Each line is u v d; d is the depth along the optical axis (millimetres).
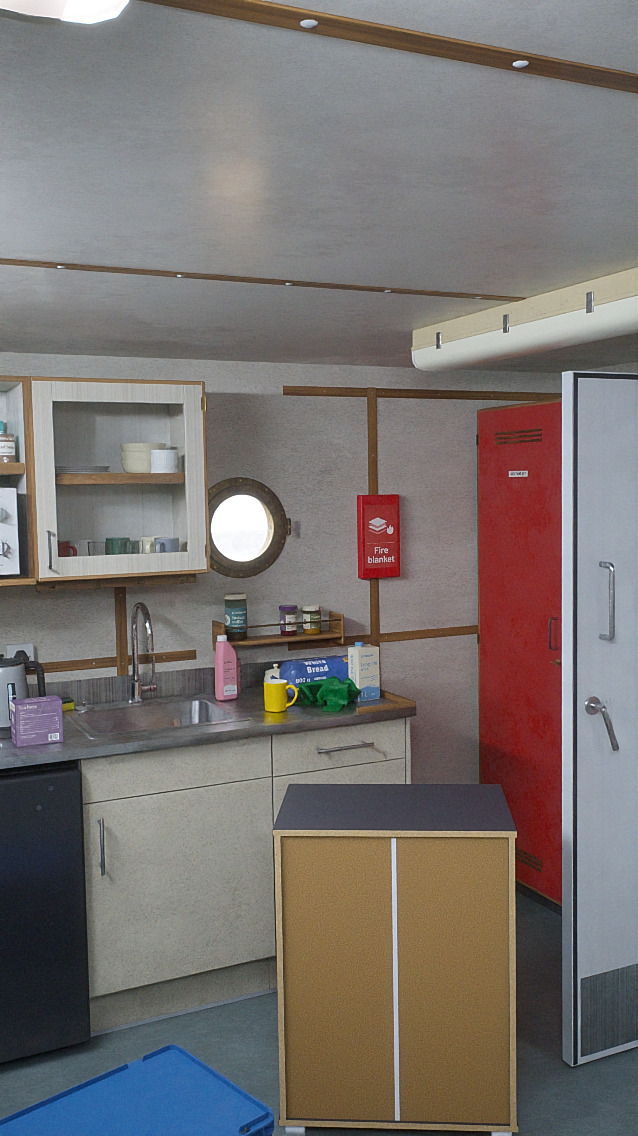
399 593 4090
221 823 3218
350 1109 2627
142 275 2210
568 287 2410
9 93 1189
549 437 3755
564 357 3804
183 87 1179
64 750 2957
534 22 1029
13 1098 2838
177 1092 2299
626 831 2954
